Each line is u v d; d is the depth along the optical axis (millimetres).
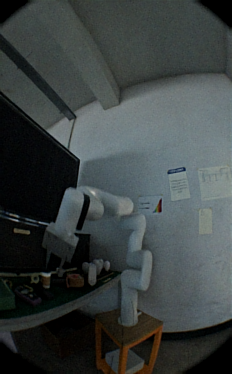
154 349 374
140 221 668
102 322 500
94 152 1805
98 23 972
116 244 1280
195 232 970
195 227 983
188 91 1408
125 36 1156
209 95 1233
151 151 1416
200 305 691
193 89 1378
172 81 1587
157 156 1365
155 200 1239
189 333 592
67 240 396
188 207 1069
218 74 1216
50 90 1675
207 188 1020
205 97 1258
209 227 913
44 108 2300
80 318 927
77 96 2143
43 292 434
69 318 940
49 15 560
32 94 1911
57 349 453
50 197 1256
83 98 2197
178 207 1115
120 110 1846
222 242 802
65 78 1761
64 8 558
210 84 1259
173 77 1604
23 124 956
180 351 437
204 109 1230
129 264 630
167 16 747
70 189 390
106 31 1092
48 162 1265
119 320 516
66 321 892
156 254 1076
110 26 1021
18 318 207
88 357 500
